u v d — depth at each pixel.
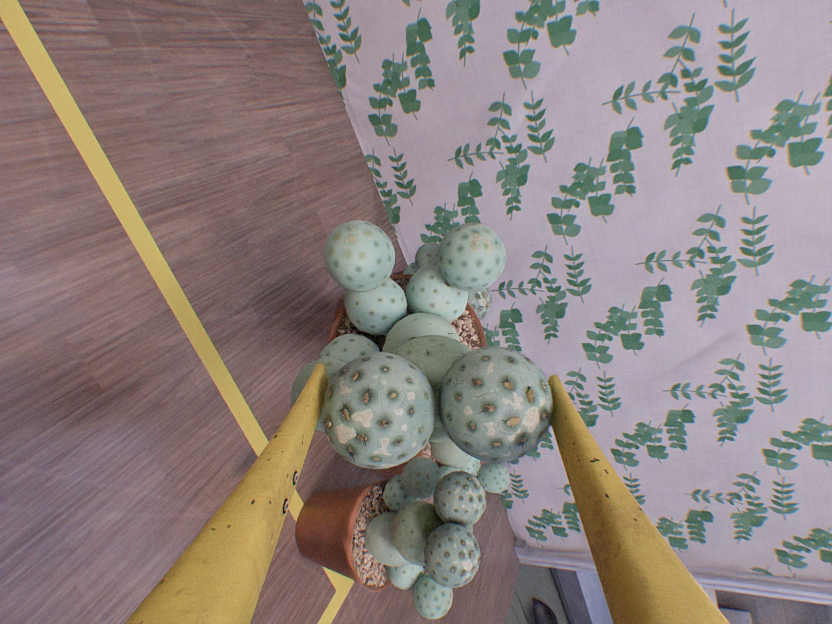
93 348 0.287
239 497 0.105
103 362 0.291
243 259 0.395
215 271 0.370
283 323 0.423
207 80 0.390
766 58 0.385
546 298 0.567
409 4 0.473
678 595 0.088
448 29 0.470
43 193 0.277
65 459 0.267
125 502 0.290
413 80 0.508
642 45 0.414
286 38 0.483
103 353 0.292
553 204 0.511
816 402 0.499
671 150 0.443
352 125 0.562
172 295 0.336
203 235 0.365
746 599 1.476
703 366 0.529
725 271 0.474
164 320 0.328
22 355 0.257
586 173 0.482
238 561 0.092
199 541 0.095
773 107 0.398
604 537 0.105
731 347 0.507
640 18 0.405
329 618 0.418
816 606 1.383
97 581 0.272
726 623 0.084
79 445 0.274
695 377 0.539
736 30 0.384
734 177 0.433
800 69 0.380
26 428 0.254
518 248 0.551
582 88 0.448
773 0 0.367
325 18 0.514
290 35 0.489
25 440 0.253
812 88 0.383
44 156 0.280
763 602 1.455
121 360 0.300
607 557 0.103
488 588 0.690
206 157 0.378
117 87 0.324
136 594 0.288
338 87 0.546
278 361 0.411
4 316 0.253
